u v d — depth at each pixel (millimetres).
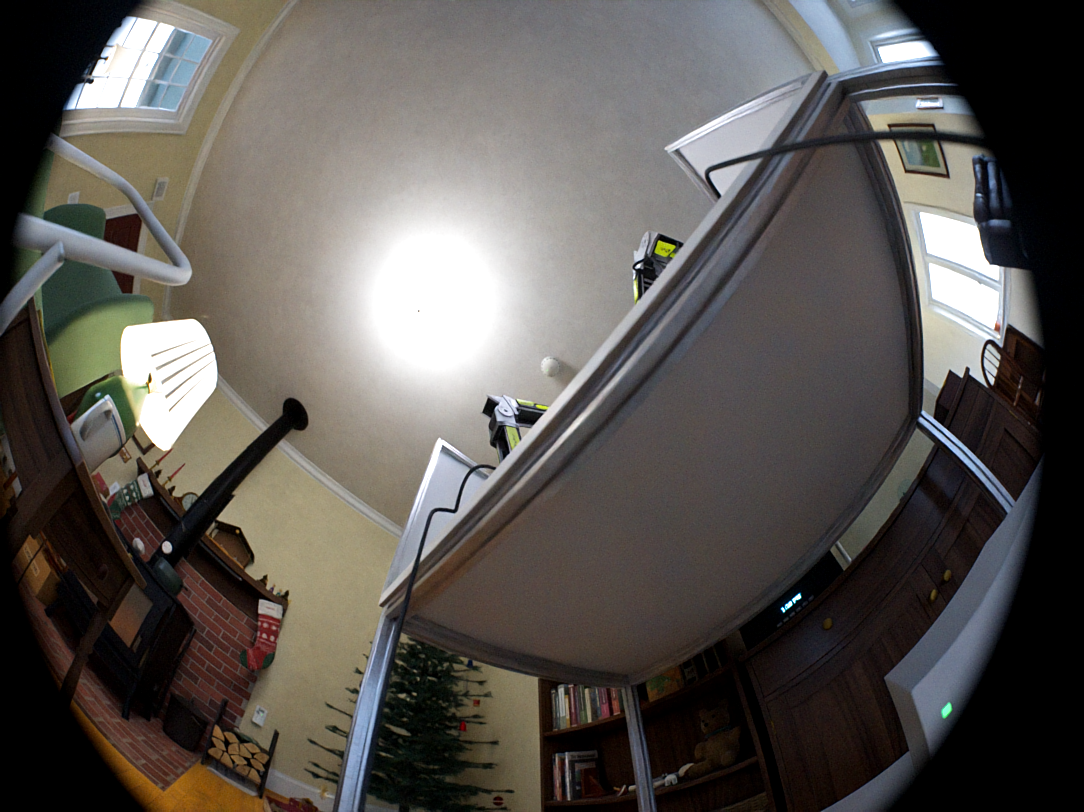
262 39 771
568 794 647
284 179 1497
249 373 2143
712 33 946
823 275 255
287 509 2094
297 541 1984
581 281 1890
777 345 301
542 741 912
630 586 491
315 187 1561
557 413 343
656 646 641
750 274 268
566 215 1715
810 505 433
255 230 1632
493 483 386
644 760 475
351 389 2212
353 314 1969
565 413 343
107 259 72
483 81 1322
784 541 476
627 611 534
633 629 577
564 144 1517
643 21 1013
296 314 1947
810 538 488
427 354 2101
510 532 369
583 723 914
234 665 932
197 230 1521
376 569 2378
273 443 1927
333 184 1569
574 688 1095
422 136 1480
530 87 1344
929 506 243
